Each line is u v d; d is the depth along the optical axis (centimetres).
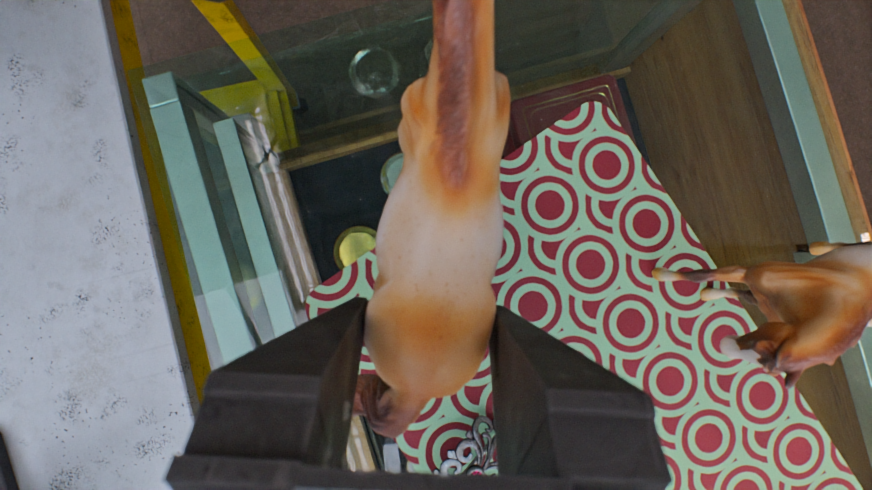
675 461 37.5
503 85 18.0
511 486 9.1
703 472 37.6
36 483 34.1
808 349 22.5
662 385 37.6
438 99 14.7
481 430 36.5
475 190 16.7
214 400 10.2
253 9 128.4
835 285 25.7
